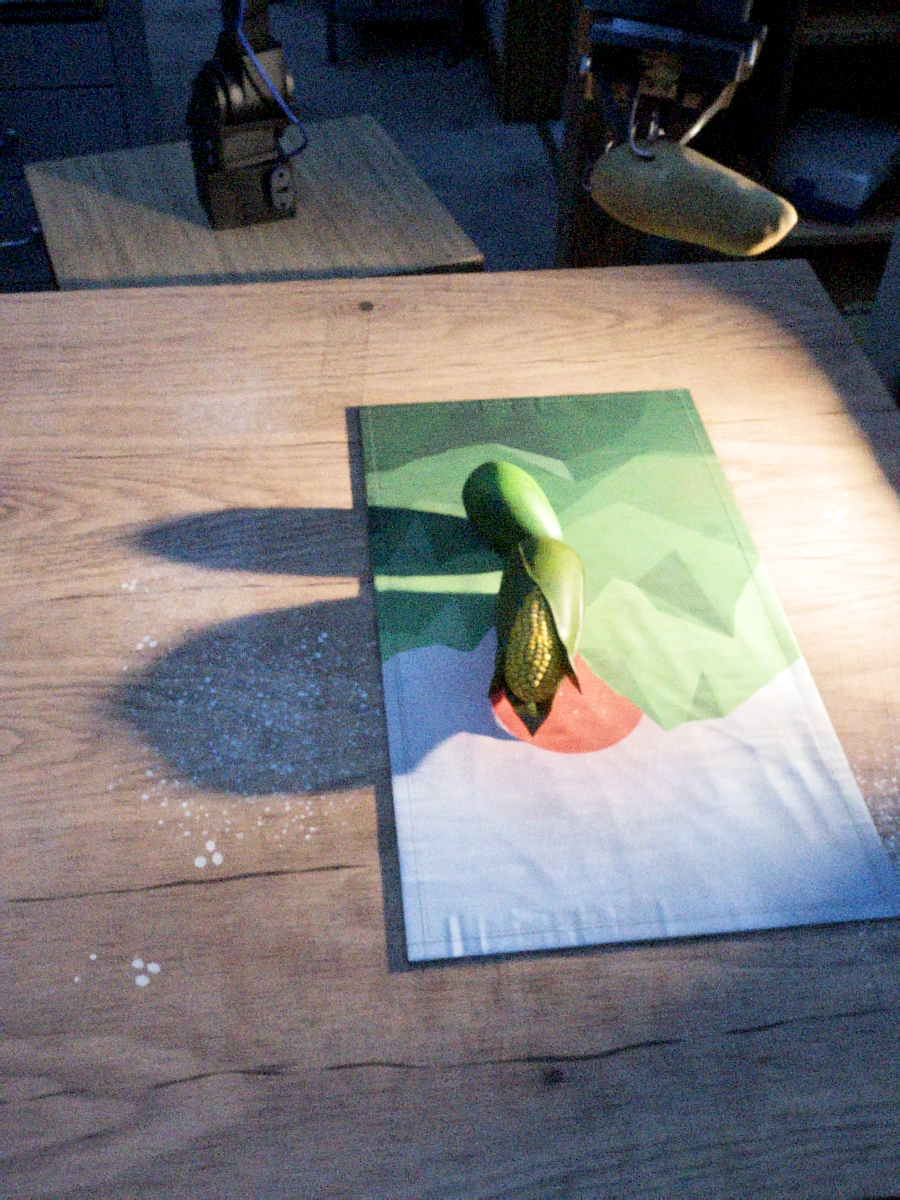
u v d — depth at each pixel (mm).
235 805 767
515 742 801
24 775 781
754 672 848
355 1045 656
